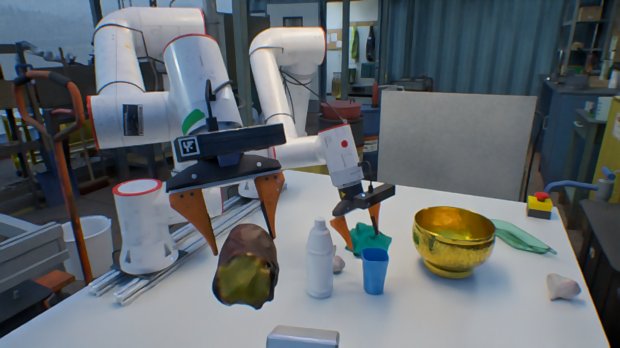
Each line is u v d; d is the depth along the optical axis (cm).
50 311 88.5
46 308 146.7
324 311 86.7
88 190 354.6
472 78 624.1
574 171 332.0
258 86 106.5
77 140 538.1
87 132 550.0
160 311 87.5
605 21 468.6
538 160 434.6
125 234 94.5
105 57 66.8
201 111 47.2
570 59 557.5
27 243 117.8
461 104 180.6
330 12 929.7
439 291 93.0
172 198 44.6
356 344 77.1
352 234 114.5
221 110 47.9
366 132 335.9
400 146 199.9
